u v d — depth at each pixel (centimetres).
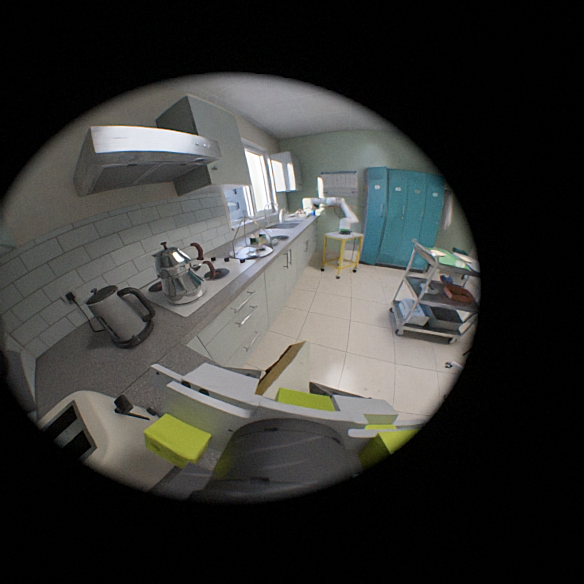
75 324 61.5
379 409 5.2
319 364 104.9
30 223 35.6
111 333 42.9
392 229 161.0
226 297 63.3
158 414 25.7
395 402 56.8
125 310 44.2
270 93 64.7
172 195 91.6
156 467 11.4
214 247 137.2
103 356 43.4
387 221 159.5
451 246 122.7
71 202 47.9
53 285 50.7
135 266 85.1
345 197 207.2
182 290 58.7
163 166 53.0
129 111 42.1
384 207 142.2
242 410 6.0
